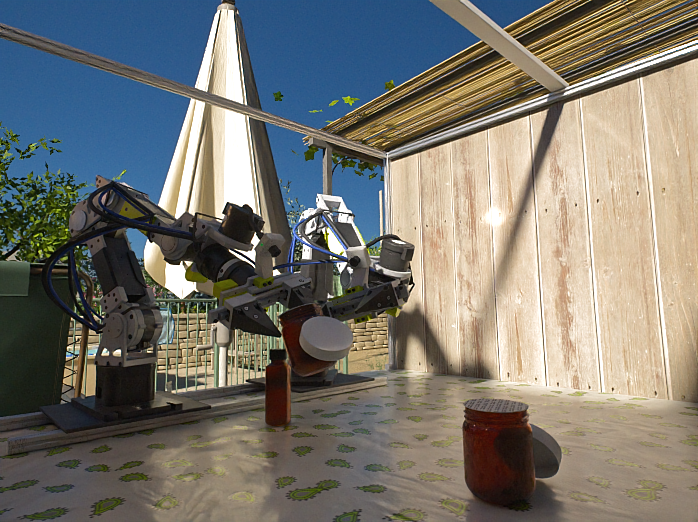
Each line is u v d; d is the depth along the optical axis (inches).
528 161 45.84
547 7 93.52
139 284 33.55
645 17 97.97
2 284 54.70
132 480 20.51
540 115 45.20
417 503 17.61
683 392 35.23
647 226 37.73
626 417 30.52
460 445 24.92
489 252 48.47
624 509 16.80
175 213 78.05
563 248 42.72
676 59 36.76
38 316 58.74
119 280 31.93
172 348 304.71
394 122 146.14
